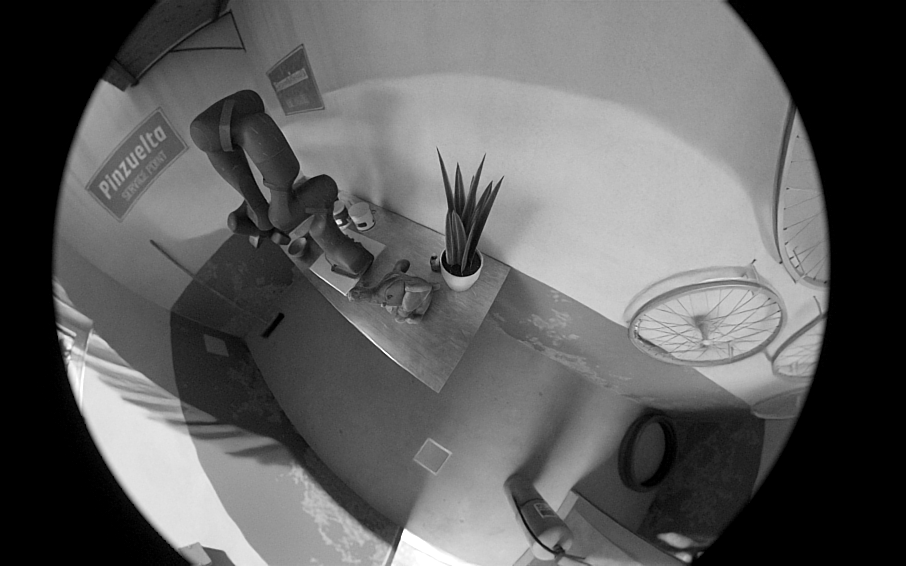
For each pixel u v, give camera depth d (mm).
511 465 859
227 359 960
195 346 730
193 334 779
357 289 421
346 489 745
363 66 387
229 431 518
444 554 484
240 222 483
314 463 797
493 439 975
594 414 960
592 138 272
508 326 1247
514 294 891
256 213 477
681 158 174
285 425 930
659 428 738
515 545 486
